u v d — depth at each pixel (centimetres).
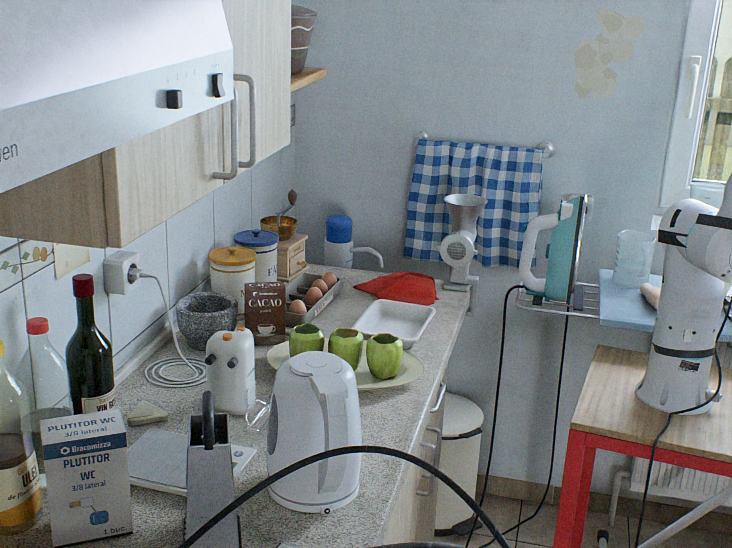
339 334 179.5
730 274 166.8
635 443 175.3
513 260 252.2
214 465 117.7
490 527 51.0
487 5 238.8
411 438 156.2
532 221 219.3
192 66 79.4
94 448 121.0
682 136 251.5
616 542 268.4
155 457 143.4
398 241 267.8
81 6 63.4
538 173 242.7
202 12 82.4
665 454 173.7
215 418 124.9
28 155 57.0
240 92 131.9
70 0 62.2
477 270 265.0
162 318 189.4
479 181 247.8
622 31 233.0
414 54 247.8
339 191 266.9
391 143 258.1
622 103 239.1
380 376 174.1
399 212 264.6
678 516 276.1
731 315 208.5
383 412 164.5
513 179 245.0
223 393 158.6
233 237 212.1
